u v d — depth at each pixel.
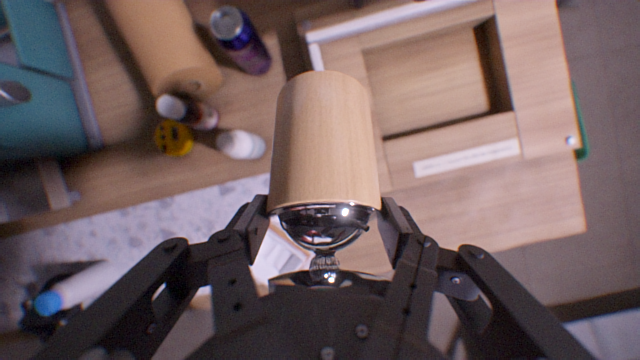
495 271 0.076
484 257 0.082
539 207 0.400
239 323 0.053
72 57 0.424
